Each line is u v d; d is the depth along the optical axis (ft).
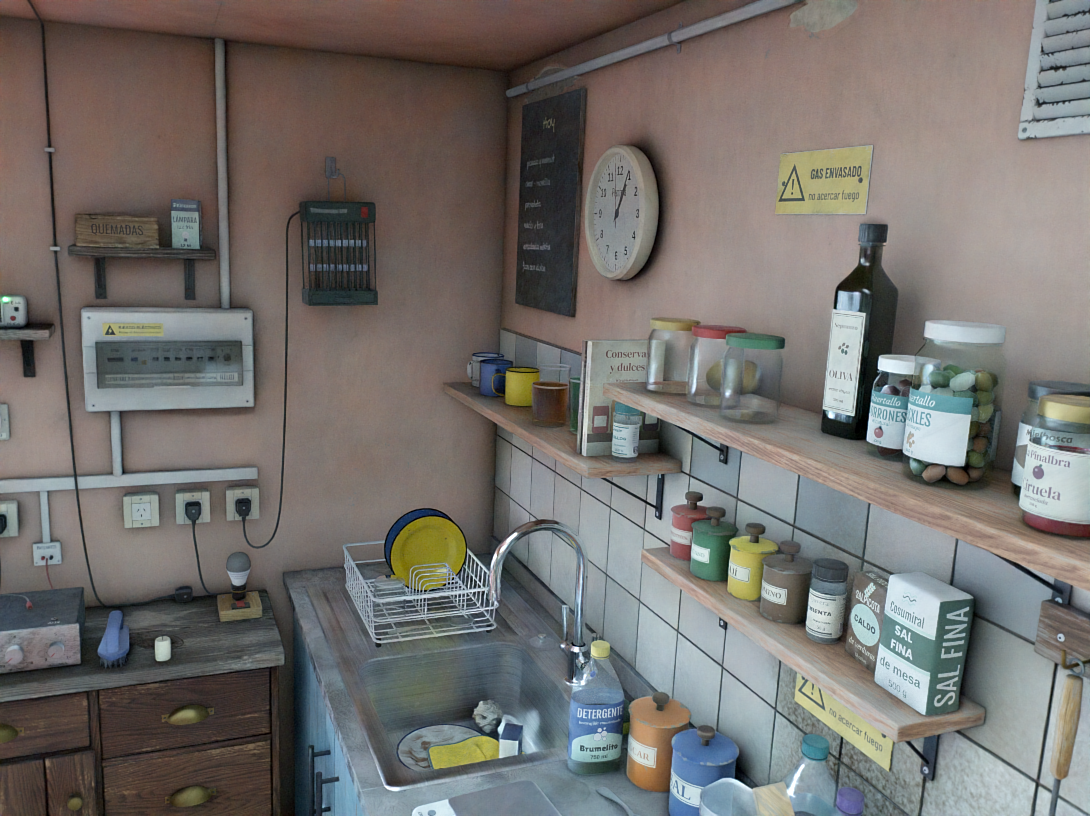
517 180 7.975
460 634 7.048
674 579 4.818
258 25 6.574
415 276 8.113
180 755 6.994
